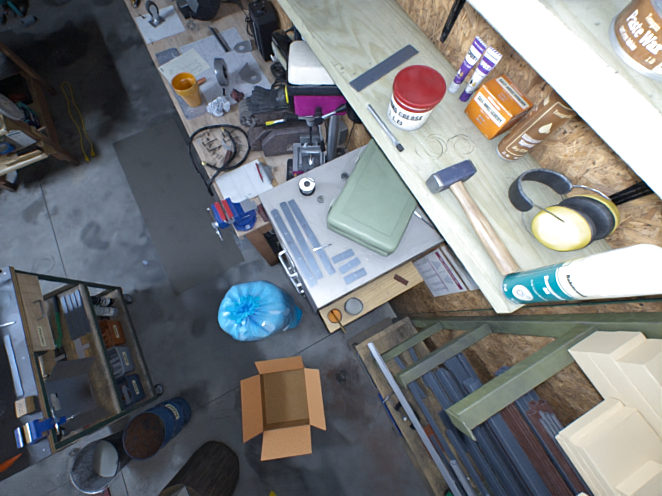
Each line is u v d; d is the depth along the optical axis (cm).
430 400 142.0
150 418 169.6
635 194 42.3
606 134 23.8
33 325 116.9
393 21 65.3
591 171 46.9
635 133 22.2
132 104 250.5
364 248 77.1
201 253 210.4
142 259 209.2
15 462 99.0
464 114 57.7
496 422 74.8
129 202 222.7
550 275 37.4
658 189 22.5
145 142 238.6
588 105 24.0
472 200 49.0
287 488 168.5
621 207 45.5
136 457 144.8
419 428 107.3
